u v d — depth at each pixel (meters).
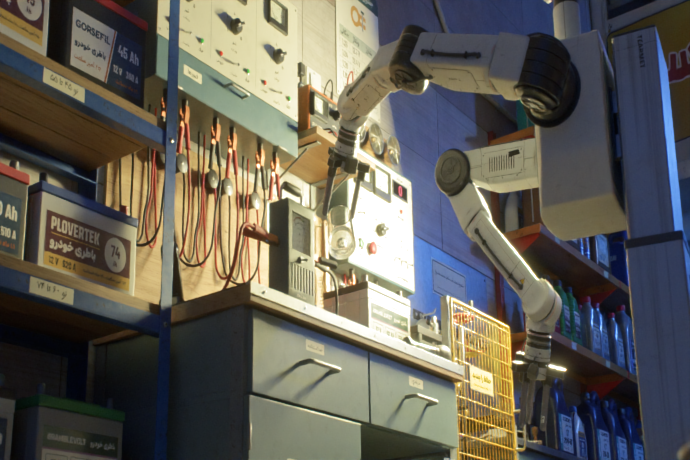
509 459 3.356
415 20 4.272
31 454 2.011
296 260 2.403
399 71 2.370
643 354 2.054
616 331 5.064
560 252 4.770
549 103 2.128
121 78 2.325
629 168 2.165
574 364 4.928
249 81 2.915
